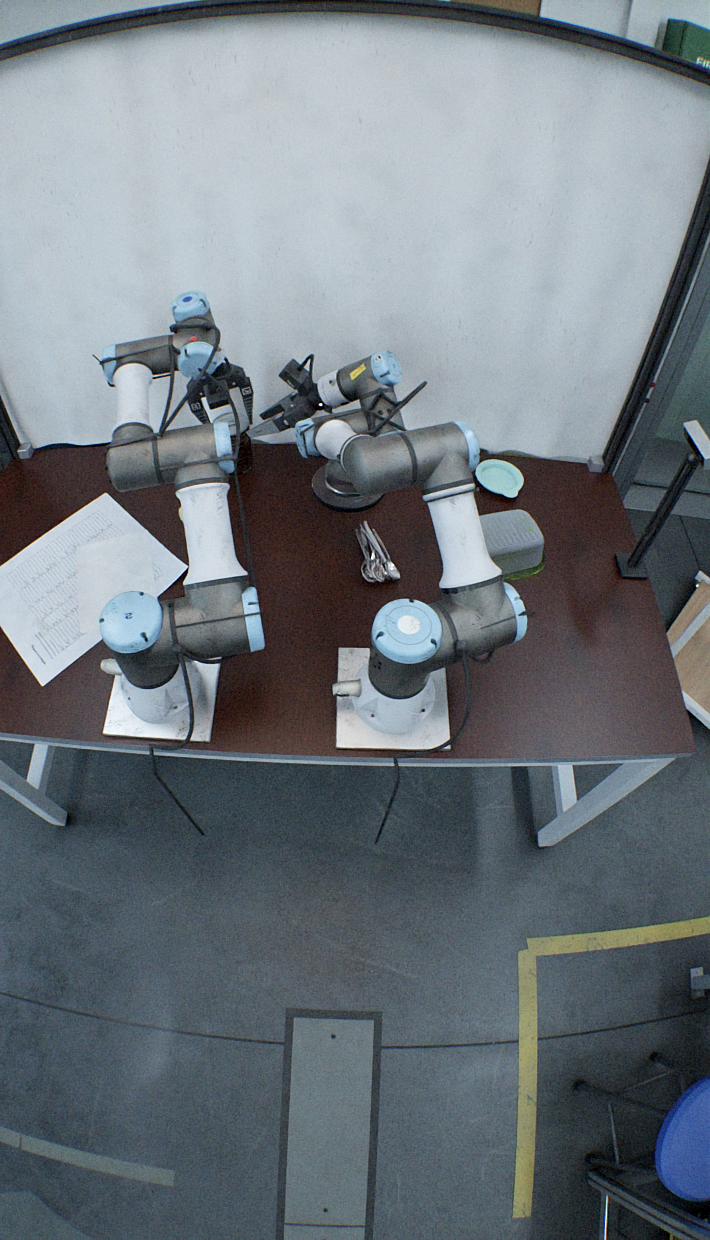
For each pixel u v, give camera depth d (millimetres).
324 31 567
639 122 636
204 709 916
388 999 1307
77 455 1255
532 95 635
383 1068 1206
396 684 807
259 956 1362
